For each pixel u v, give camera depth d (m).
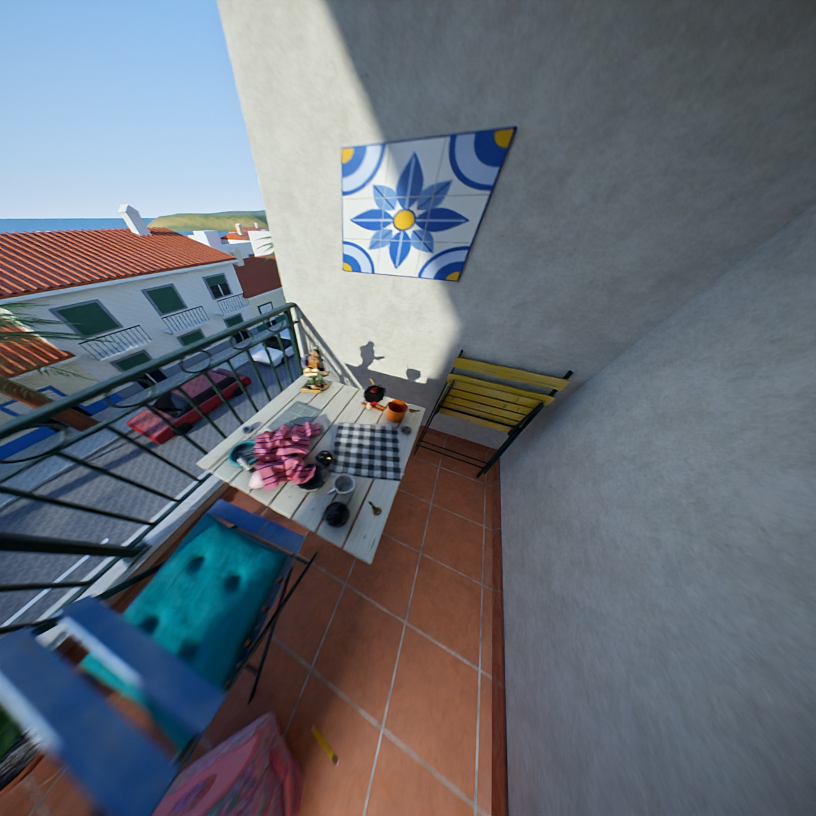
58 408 0.558
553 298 0.728
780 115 0.402
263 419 0.887
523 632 0.694
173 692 0.398
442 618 0.838
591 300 0.691
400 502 1.178
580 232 0.603
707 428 0.464
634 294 0.642
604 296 0.672
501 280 0.755
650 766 0.364
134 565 0.898
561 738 0.494
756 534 0.355
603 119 0.477
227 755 0.552
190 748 0.351
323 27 0.548
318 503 0.627
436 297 0.886
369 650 0.776
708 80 0.407
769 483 0.362
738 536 0.371
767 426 0.388
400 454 0.756
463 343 0.974
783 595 0.314
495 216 0.652
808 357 0.375
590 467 0.698
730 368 0.467
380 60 0.546
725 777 0.302
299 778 0.599
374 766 0.612
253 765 0.506
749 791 0.284
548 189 0.575
